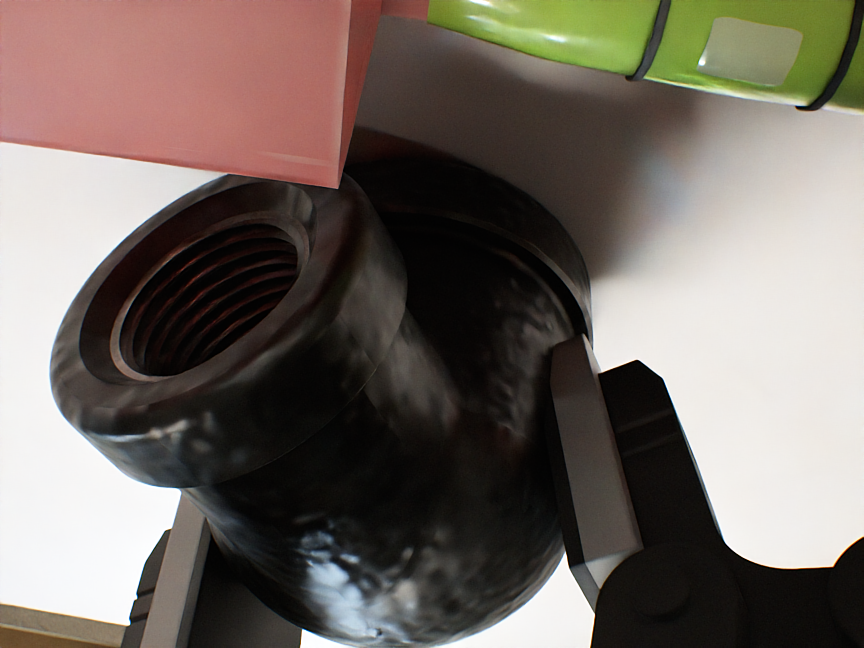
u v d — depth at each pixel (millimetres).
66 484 185
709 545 87
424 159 119
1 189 131
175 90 56
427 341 98
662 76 61
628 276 134
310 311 76
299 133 58
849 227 124
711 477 167
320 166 59
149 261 96
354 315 79
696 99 113
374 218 85
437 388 95
